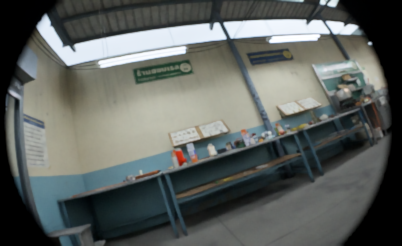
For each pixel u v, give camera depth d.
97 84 2.828
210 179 2.696
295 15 4.720
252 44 3.618
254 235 1.364
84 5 2.819
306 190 1.972
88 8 2.908
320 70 3.568
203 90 3.112
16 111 1.346
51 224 1.376
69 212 1.774
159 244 1.695
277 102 3.298
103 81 2.860
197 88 3.104
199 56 3.305
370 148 2.546
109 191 2.413
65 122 2.338
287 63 3.634
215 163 2.779
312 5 4.443
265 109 3.209
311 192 1.852
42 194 1.433
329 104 3.525
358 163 2.132
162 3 3.283
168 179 1.890
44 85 1.974
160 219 2.420
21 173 1.221
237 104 3.143
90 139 2.570
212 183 2.119
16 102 1.363
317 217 1.278
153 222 2.393
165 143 2.740
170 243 1.660
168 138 2.770
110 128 2.667
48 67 2.142
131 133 2.699
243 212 1.970
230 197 2.666
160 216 2.432
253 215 1.792
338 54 4.090
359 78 3.802
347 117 3.525
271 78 3.438
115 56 2.041
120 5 3.114
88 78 2.832
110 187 1.750
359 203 1.167
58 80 2.388
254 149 2.952
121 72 2.958
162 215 2.440
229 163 2.815
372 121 3.025
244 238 1.366
